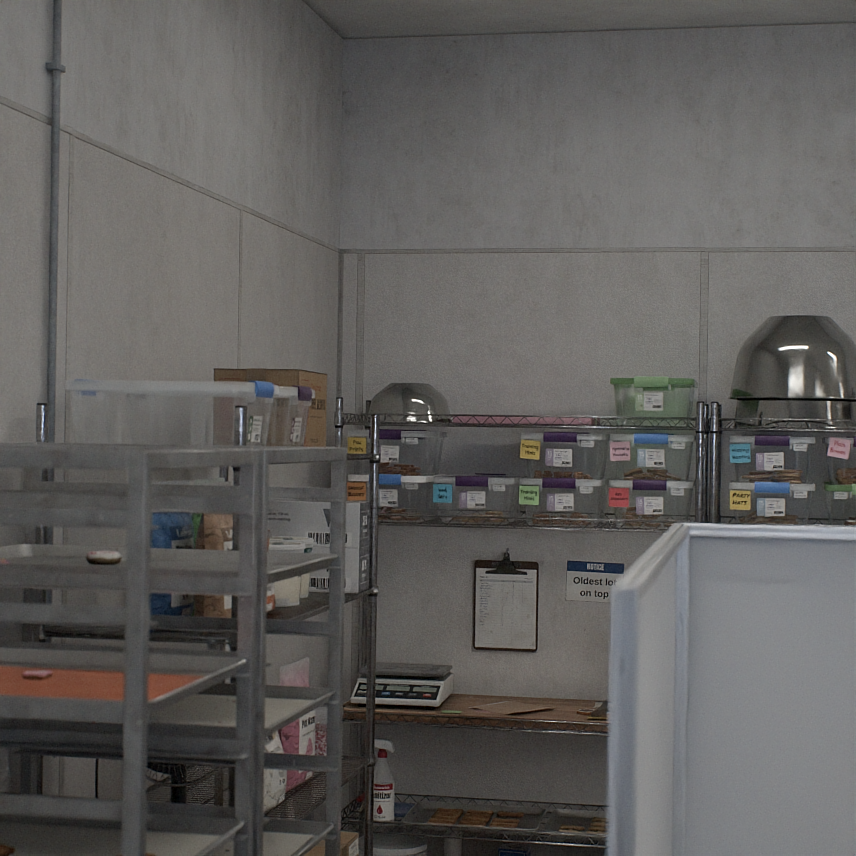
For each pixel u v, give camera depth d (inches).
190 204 175.14
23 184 135.68
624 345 228.88
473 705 221.96
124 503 106.23
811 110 224.16
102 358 152.44
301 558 126.03
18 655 106.96
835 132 223.53
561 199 230.69
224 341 186.86
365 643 233.81
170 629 127.44
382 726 235.24
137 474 85.70
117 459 85.90
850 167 223.12
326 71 228.31
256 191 197.76
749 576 110.19
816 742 109.30
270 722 115.08
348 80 236.72
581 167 230.17
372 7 218.90
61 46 142.57
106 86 152.41
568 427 211.73
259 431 140.62
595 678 229.41
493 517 213.51
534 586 230.17
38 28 138.03
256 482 105.19
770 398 208.63
